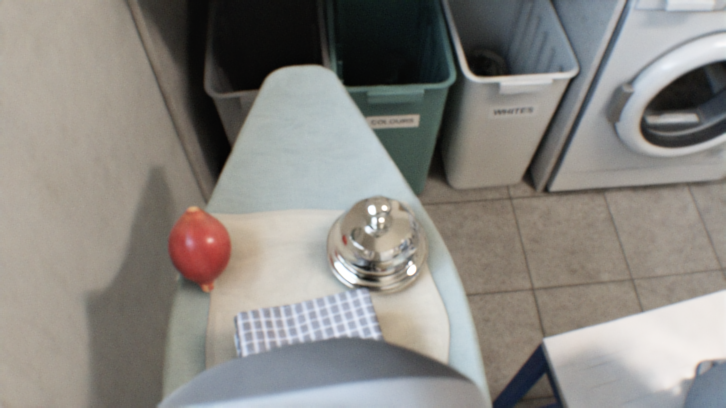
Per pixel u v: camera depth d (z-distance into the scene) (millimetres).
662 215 1762
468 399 173
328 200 746
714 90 1626
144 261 1119
